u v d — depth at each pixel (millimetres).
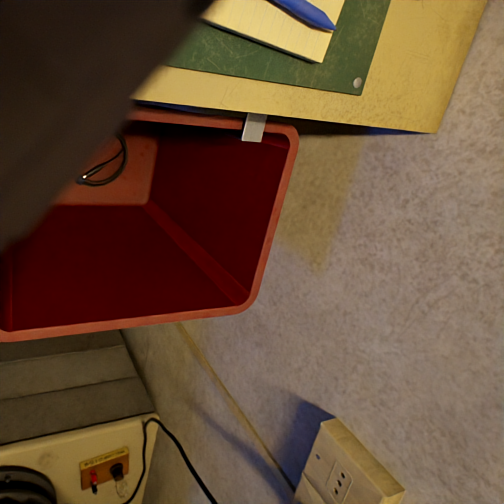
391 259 396
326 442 431
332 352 460
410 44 310
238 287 448
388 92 319
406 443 376
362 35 287
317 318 483
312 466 448
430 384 358
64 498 791
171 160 611
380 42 298
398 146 393
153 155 663
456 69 338
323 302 475
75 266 458
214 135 501
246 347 613
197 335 757
